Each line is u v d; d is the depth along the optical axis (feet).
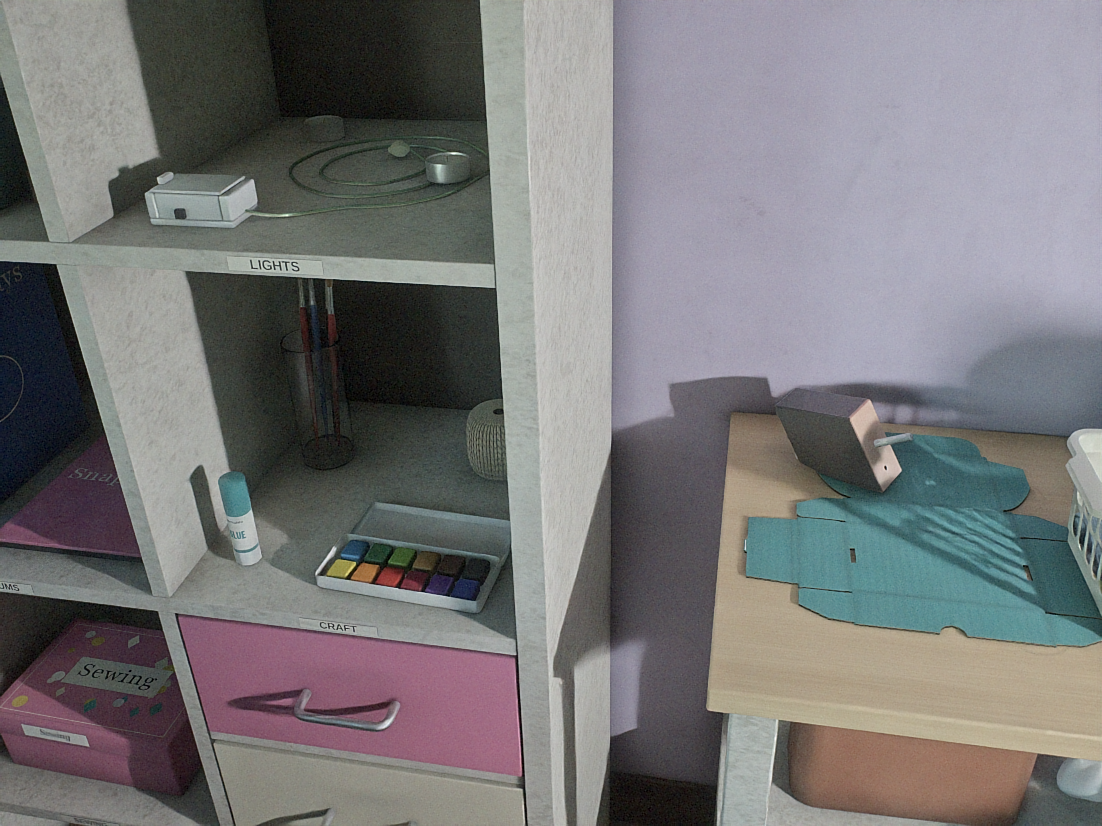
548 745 3.088
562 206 2.590
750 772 2.860
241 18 3.263
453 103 3.438
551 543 2.811
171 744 3.728
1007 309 3.481
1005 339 3.535
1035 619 2.825
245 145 3.265
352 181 2.865
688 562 4.302
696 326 3.745
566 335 2.795
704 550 4.254
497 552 3.243
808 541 3.157
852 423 3.314
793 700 2.608
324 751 3.338
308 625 3.034
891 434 3.686
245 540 3.181
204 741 3.429
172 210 2.586
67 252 2.533
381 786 3.355
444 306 3.840
